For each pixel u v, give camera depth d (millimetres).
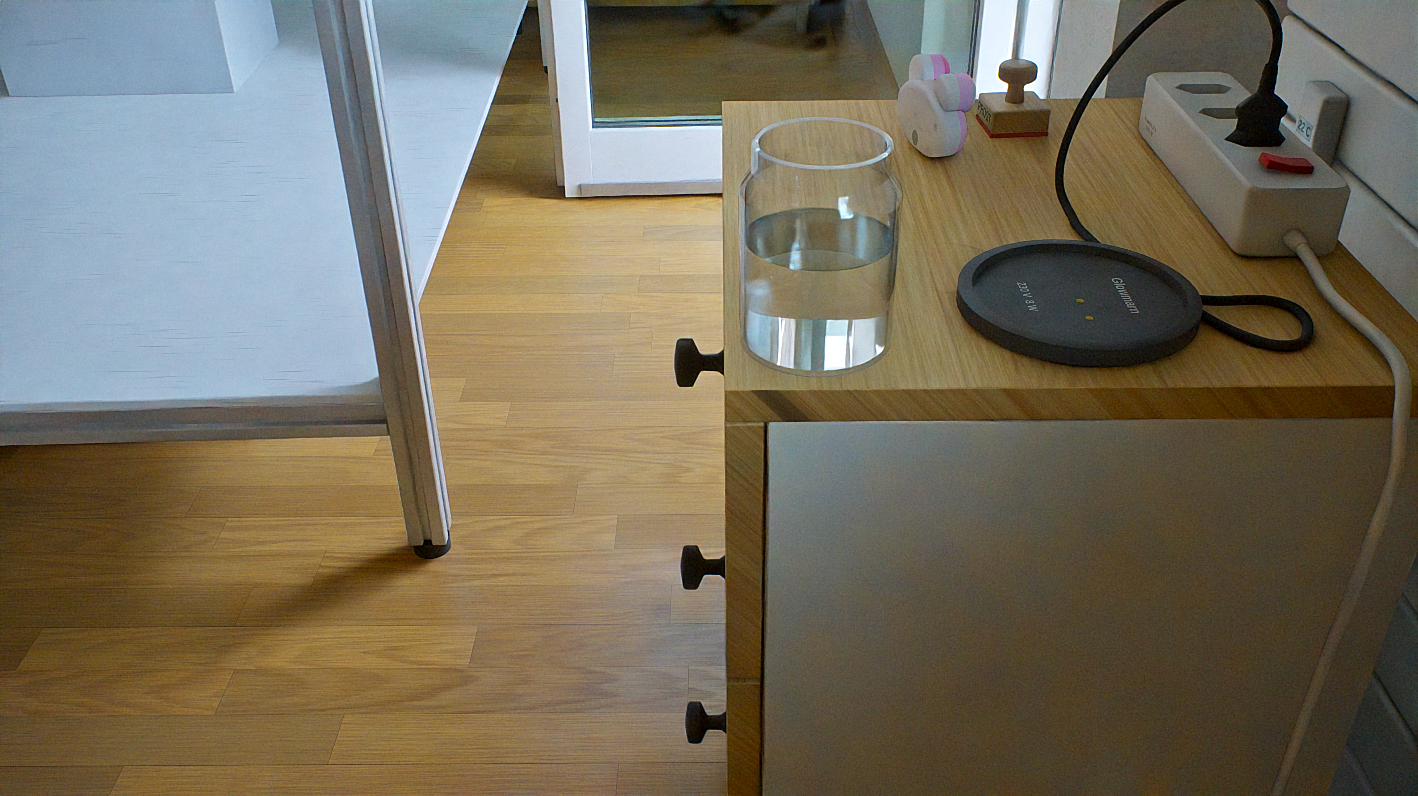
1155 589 651
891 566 643
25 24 2174
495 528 1563
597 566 1500
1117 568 643
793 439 601
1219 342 619
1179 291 645
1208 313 633
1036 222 739
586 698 1319
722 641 1390
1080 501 620
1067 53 1384
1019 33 2364
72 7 2161
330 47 1183
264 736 1279
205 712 1308
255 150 2013
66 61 2210
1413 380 587
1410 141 859
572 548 1529
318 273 1641
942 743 712
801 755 717
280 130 2088
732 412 593
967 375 595
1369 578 647
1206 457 606
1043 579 647
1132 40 715
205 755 1259
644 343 1949
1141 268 671
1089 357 595
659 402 1805
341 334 1503
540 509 1595
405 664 1364
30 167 1960
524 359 1911
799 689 689
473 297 2083
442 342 1958
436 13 2675
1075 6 1351
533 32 3363
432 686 1336
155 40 2195
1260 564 642
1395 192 879
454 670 1356
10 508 1607
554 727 1286
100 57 2208
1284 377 591
